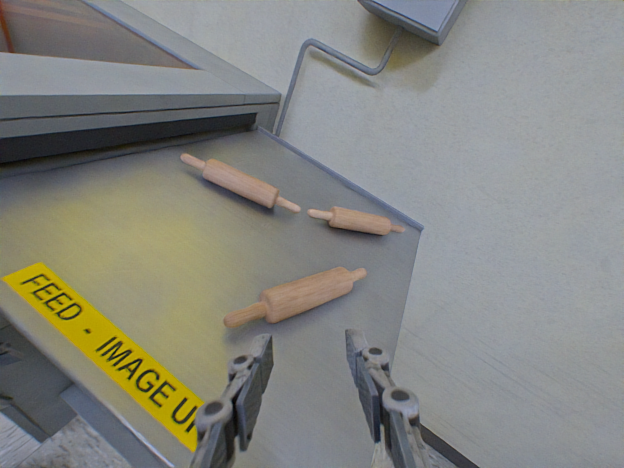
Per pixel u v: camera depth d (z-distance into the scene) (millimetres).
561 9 469
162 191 413
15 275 250
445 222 725
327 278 349
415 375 1042
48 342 223
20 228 286
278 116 808
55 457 771
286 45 705
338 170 799
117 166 416
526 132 565
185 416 221
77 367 218
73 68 390
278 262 394
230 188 463
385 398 114
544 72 513
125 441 646
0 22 515
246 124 694
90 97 356
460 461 1150
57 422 733
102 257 296
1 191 309
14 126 308
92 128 381
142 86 435
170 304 286
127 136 432
